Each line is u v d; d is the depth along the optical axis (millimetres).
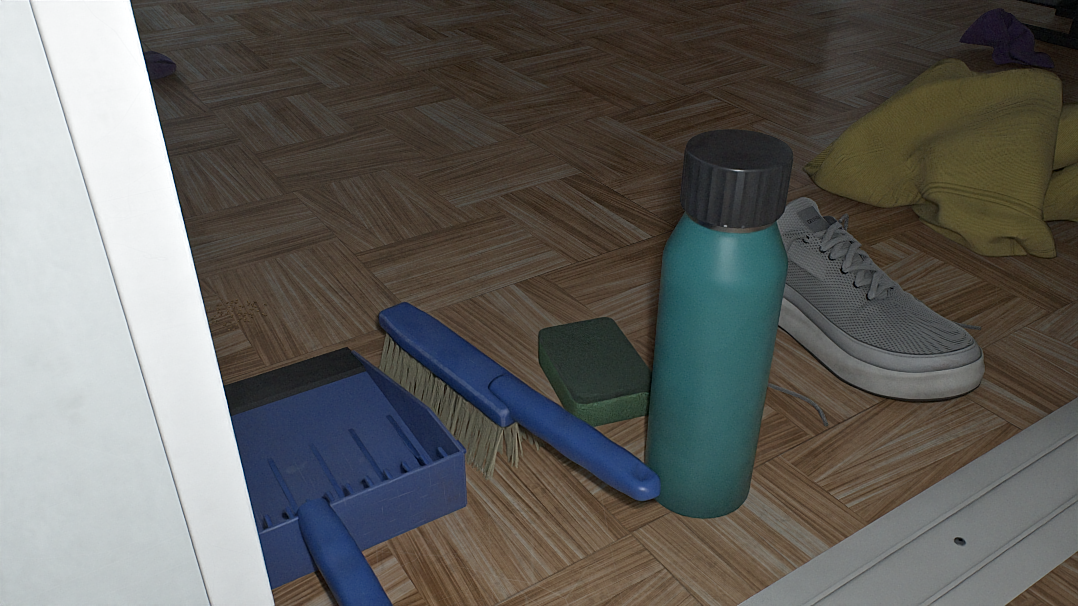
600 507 597
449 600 533
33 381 138
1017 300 816
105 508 155
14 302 131
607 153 1100
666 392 549
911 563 552
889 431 663
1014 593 538
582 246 901
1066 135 866
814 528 582
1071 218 914
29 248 129
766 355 529
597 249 895
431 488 571
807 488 612
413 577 547
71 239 131
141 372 148
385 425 661
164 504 161
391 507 560
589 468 539
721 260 489
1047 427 661
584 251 892
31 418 140
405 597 535
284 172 1050
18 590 153
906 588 536
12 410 138
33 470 144
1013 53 1375
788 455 640
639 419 673
